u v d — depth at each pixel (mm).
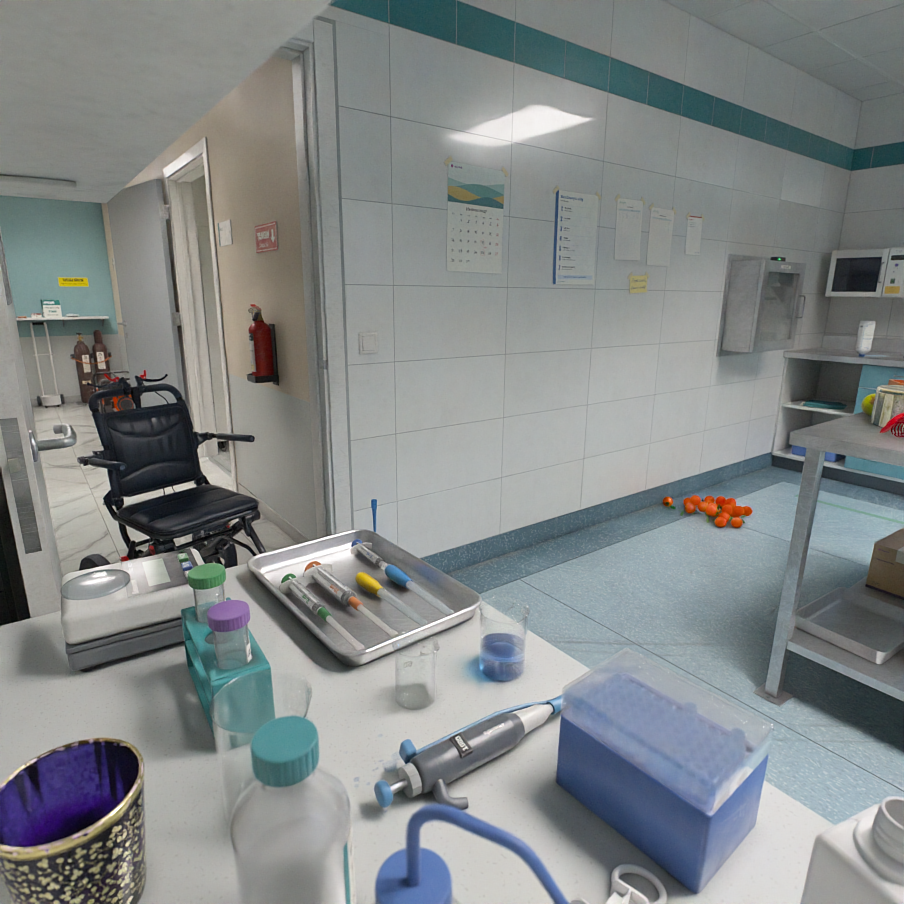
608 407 3260
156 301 4495
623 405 3337
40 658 632
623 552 3042
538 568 2858
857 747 1721
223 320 3620
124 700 568
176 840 422
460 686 593
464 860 409
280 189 2631
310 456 2806
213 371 4835
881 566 2174
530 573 2806
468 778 480
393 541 2574
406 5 2095
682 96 3078
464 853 414
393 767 490
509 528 2994
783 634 1874
